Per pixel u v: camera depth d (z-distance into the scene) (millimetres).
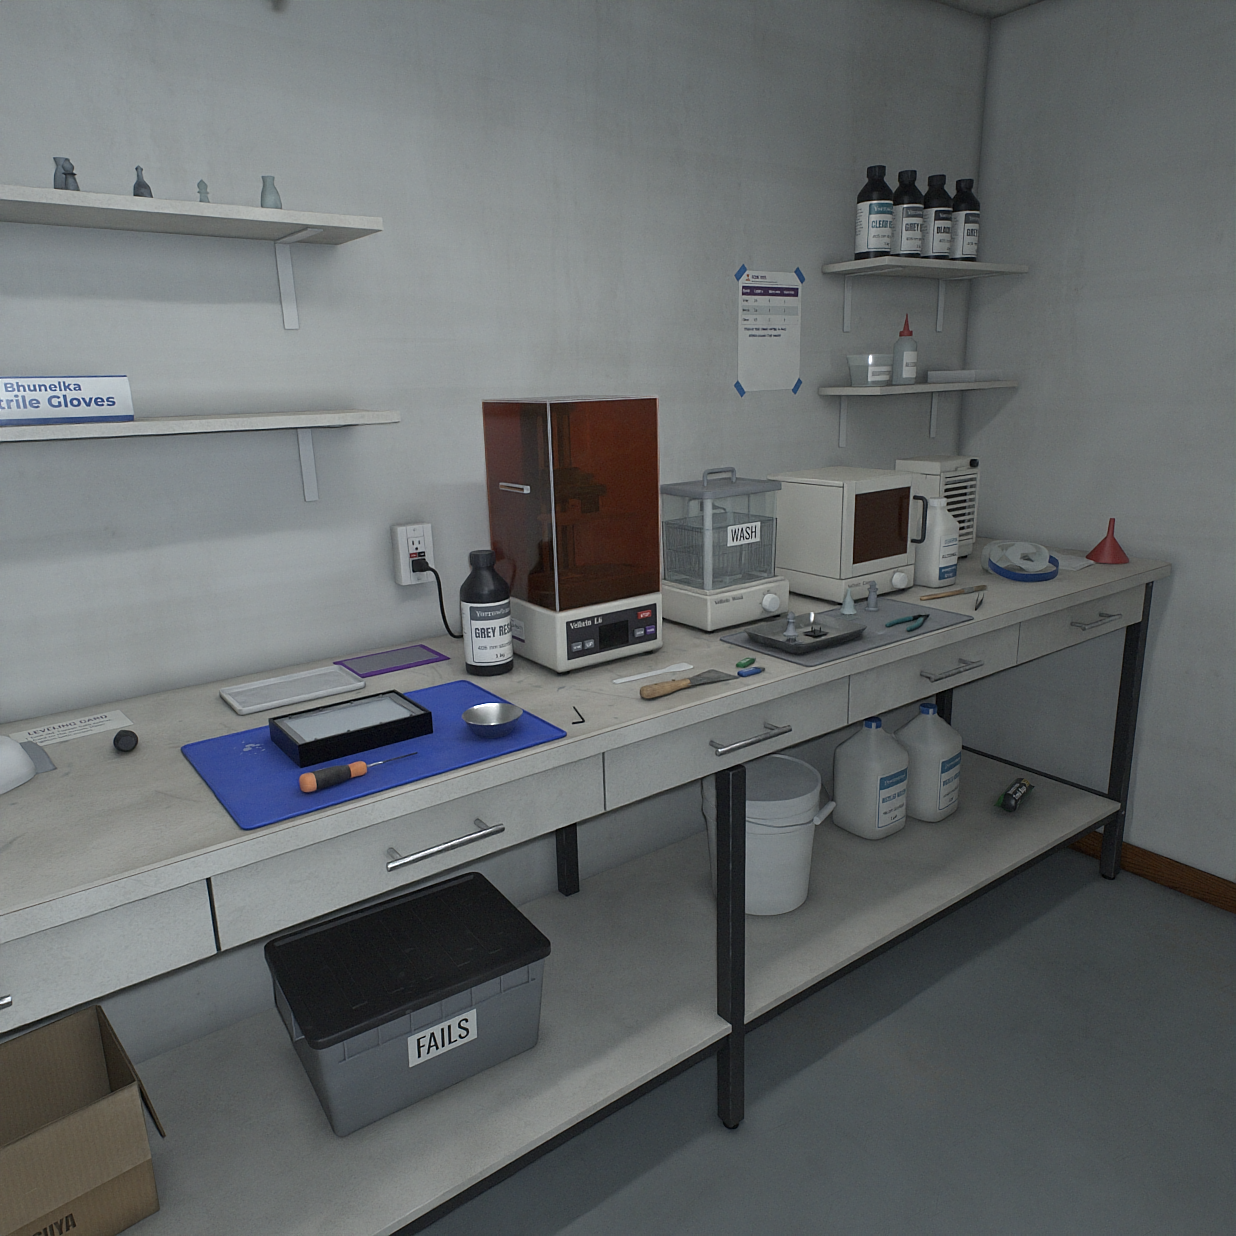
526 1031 1656
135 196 1292
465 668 1690
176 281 1516
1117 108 2356
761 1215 1618
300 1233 1338
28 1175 1243
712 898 2134
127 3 1414
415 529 1801
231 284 1565
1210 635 2387
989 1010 2107
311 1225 1350
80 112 1403
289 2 1541
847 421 2538
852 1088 1891
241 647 1685
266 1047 1705
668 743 1496
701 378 2204
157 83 1453
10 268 1388
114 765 1304
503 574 1982
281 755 1315
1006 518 2776
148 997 1708
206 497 1603
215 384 1578
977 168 2659
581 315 1976
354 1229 1341
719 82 2076
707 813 2079
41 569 1480
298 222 1421
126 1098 1316
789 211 2270
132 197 1290
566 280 1939
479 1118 1527
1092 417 2527
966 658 1967
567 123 1875
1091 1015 2087
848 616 1962
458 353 1827
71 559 1502
